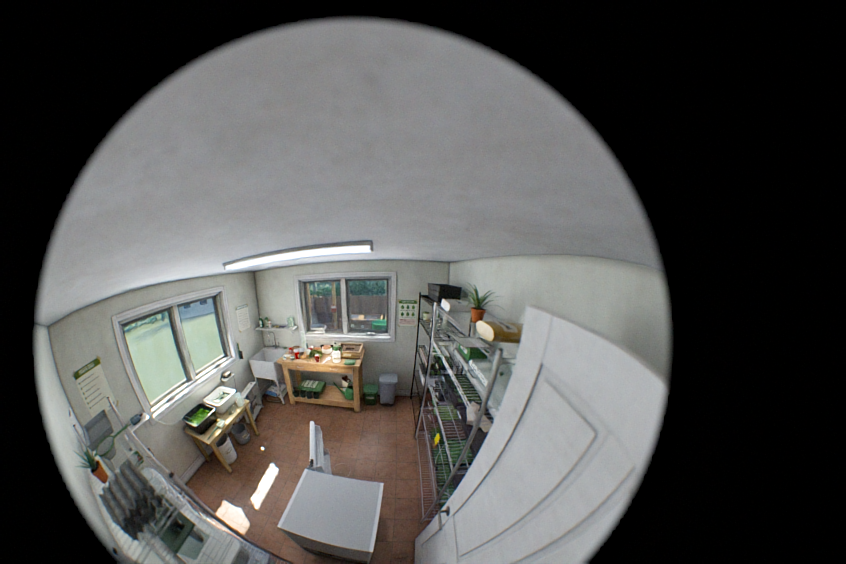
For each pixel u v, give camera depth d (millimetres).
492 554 244
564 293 553
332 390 3264
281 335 3370
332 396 3098
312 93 77
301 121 121
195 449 1729
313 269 2862
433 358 2373
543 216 262
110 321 762
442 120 107
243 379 2895
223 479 1639
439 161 204
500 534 278
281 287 3053
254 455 2091
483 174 204
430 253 1603
